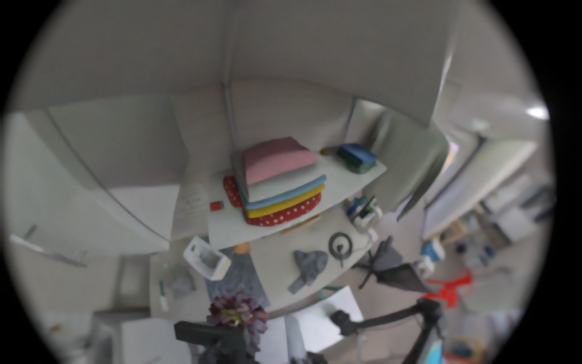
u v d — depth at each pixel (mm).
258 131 391
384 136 515
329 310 343
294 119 408
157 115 138
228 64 81
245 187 241
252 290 426
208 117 285
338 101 404
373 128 641
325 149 525
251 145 418
